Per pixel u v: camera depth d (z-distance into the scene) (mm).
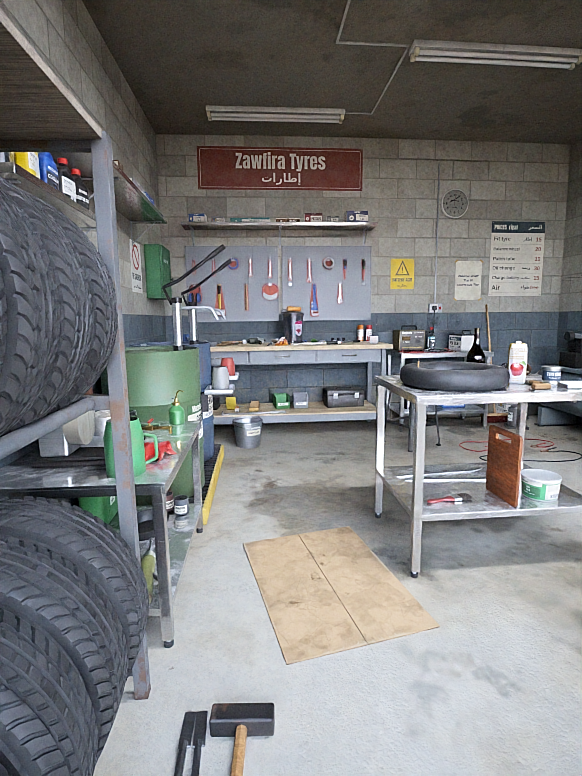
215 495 2858
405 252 4649
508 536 2268
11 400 687
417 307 4750
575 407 4023
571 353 4199
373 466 3380
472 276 4746
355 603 1744
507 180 4620
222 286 4527
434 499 1996
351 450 3798
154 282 3792
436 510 1915
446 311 4783
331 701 1298
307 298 4616
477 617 1656
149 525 2099
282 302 4602
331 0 2488
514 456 1920
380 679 1376
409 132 4319
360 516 2529
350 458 3581
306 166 4432
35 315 682
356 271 4615
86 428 1626
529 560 2039
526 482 2022
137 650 1099
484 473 2359
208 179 4375
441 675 1387
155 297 3812
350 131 4286
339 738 1180
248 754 1138
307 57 3046
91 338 972
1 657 685
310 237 4547
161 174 4336
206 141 4323
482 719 1228
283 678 1386
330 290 4623
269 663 1448
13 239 648
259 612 1706
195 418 2552
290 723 1227
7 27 652
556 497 1990
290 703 1293
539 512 1917
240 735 1146
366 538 2274
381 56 3041
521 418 2482
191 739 1176
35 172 1552
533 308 4858
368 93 3553
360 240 4592
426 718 1236
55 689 730
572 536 2254
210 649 1513
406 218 4596
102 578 1023
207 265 4483
